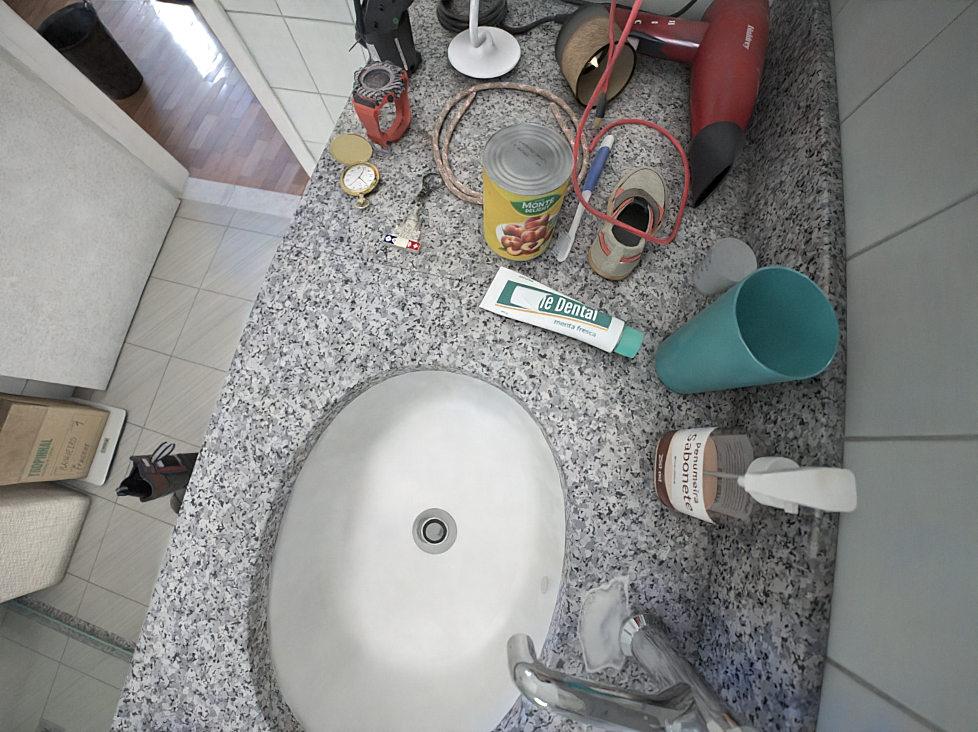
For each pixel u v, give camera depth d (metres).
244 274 1.289
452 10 0.429
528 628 0.361
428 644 0.421
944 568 0.148
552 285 0.344
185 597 0.286
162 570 0.290
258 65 0.666
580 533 0.298
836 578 0.198
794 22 0.329
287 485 0.322
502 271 0.345
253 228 1.330
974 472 0.146
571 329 0.312
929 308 0.181
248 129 1.437
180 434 1.165
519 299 0.325
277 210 1.345
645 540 0.296
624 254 0.302
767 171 0.335
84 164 0.997
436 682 0.388
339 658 0.379
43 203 0.916
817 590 0.195
